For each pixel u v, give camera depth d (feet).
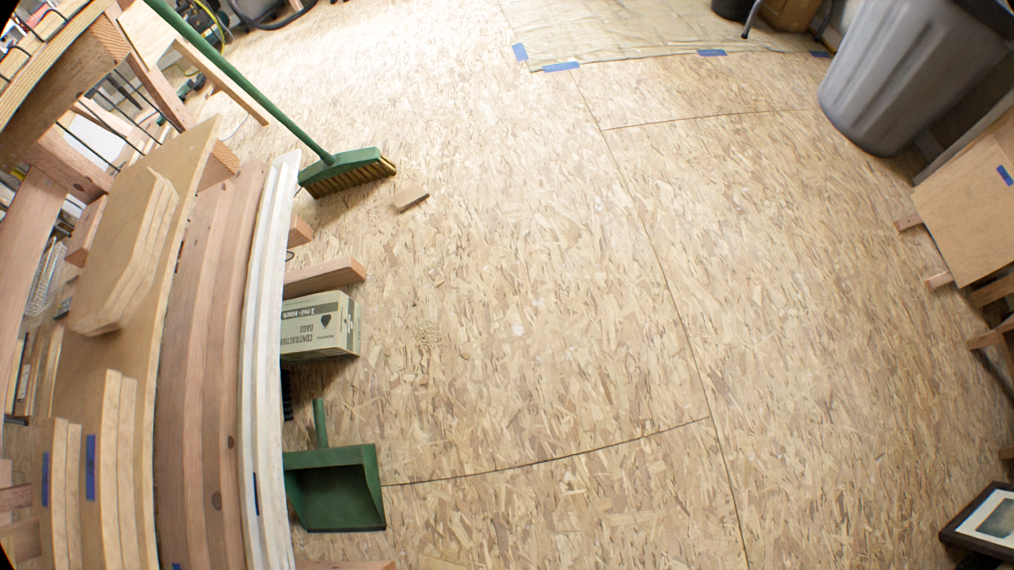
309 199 3.458
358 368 2.690
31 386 2.973
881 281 2.455
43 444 0.699
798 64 3.684
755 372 2.350
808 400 2.205
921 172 2.668
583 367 2.525
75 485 0.733
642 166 3.157
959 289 2.272
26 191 0.942
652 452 2.242
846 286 2.491
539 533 2.116
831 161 3.009
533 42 4.127
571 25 4.230
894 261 2.504
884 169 2.914
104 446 0.698
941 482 1.687
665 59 3.797
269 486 1.426
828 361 2.287
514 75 3.867
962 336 2.100
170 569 1.105
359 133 3.767
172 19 1.096
